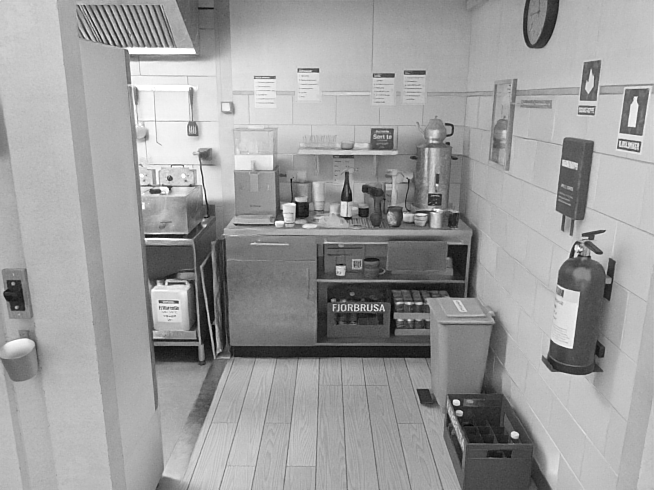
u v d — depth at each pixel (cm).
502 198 297.0
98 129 177.8
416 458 265.3
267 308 351.9
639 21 167.1
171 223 327.0
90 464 164.4
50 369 156.2
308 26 363.9
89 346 154.4
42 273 148.8
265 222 346.2
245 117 379.1
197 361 361.5
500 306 299.4
